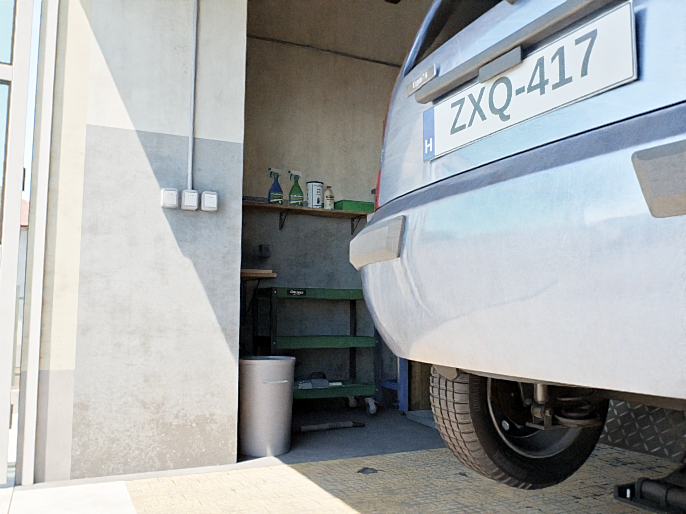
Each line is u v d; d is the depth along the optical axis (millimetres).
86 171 2621
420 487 2437
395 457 2939
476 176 1083
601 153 814
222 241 2850
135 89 2737
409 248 1242
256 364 2952
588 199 821
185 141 2814
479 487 2440
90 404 2554
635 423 2037
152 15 2795
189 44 2858
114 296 2629
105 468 2558
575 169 846
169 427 2682
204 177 2838
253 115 4340
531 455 1814
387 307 1388
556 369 929
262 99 4379
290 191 4287
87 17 2673
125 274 2655
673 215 709
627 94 826
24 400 2451
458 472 2669
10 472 2598
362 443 3248
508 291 975
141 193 2712
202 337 2775
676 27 773
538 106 970
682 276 715
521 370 1002
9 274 2422
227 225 2866
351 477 2580
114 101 2694
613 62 840
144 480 2506
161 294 2713
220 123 2892
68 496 2274
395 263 1307
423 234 1189
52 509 2122
